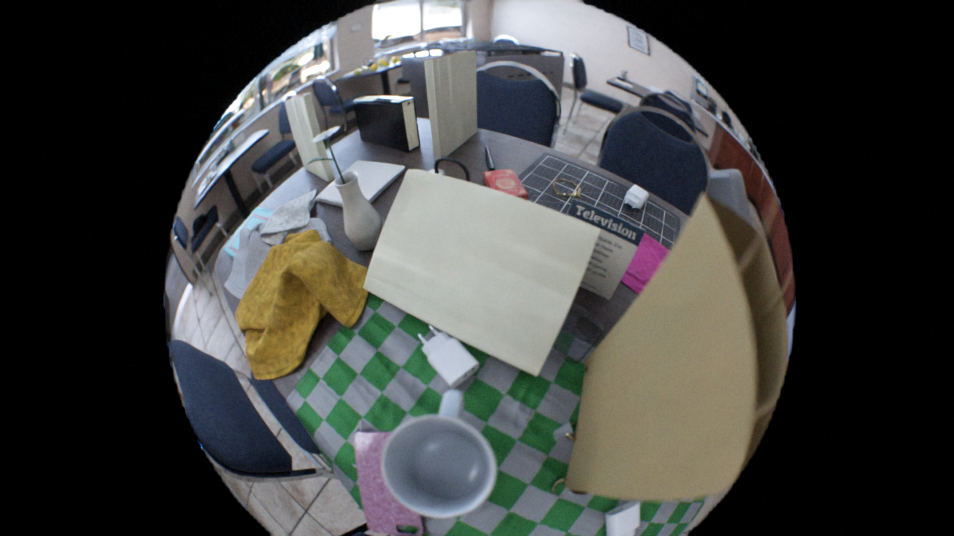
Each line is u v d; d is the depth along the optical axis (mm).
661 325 161
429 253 353
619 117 686
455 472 269
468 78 497
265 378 320
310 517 692
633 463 141
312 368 337
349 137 711
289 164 2013
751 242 115
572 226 303
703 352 104
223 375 442
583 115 2554
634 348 200
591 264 370
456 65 429
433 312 355
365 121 605
